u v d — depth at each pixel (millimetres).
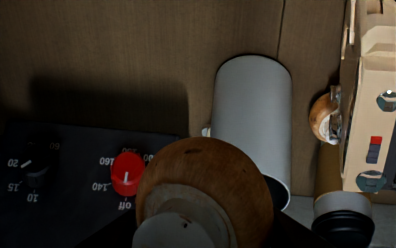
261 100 633
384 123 544
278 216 236
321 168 722
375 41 506
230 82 649
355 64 539
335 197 689
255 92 636
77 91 717
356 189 618
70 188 579
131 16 633
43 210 566
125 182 568
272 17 628
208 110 734
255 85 640
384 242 833
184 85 704
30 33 654
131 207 576
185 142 227
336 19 627
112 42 659
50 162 571
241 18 630
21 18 639
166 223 211
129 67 686
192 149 223
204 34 647
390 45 505
